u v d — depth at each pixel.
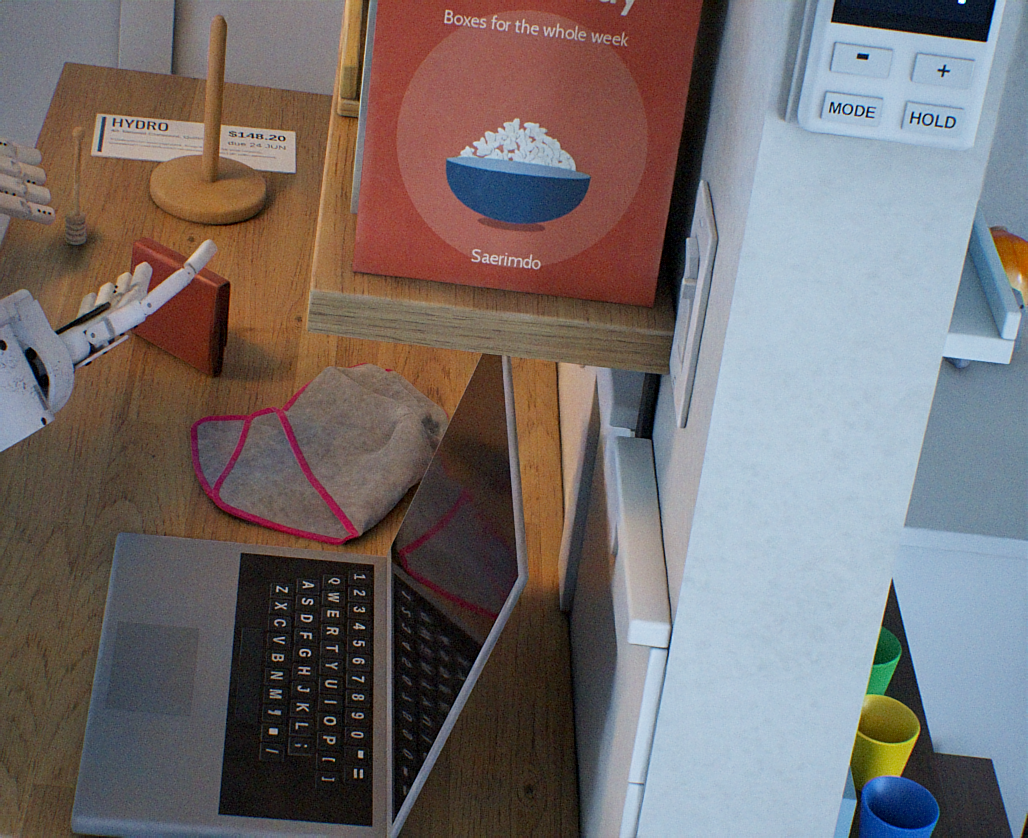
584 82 1.402
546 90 1.404
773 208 1.245
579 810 1.740
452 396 2.179
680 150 1.534
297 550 1.921
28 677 1.773
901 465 1.319
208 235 2.366
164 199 2.386
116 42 2.748
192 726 1.726
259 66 2.763
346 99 1.632
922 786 1.626
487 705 1.818
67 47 2.751
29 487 1.972
